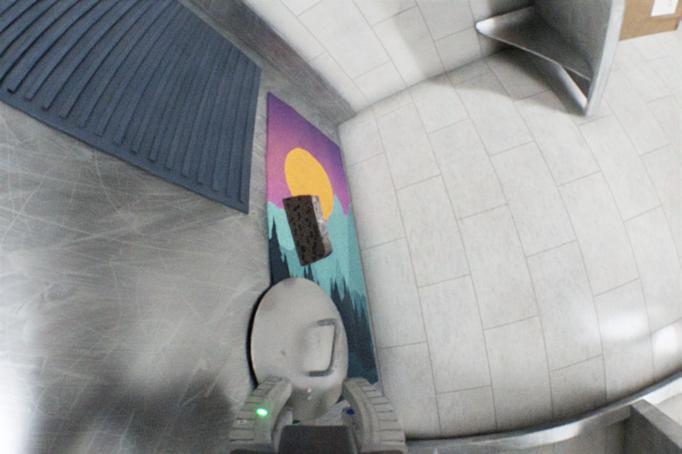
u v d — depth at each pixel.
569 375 0.306
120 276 0.168
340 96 0.585
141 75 0.215
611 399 0.249
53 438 0.073
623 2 0.138
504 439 0.303
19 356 0.078
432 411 0.407
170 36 0.254
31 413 0.068
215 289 0.248
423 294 0.477
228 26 0.368
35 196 0.115
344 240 0.509
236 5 0.334
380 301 0.515
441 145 0.525
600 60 0.237
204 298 0.234
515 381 0.353
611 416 0.220
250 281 0.292
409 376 0.448
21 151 0.105
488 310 0.411
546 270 0.374
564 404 0.294
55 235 0.127
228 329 0.245
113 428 0.115
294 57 0.463
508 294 0.400
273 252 0.335
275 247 0.341
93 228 0.157
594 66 0.283
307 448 0.086
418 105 0.575
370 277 0.539
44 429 0.071
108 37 0.176
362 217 0.581
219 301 0.247
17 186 0.102
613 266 0.309
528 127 0.436
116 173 0.184
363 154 0.619
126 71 0.198
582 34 0.267
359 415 0.162
